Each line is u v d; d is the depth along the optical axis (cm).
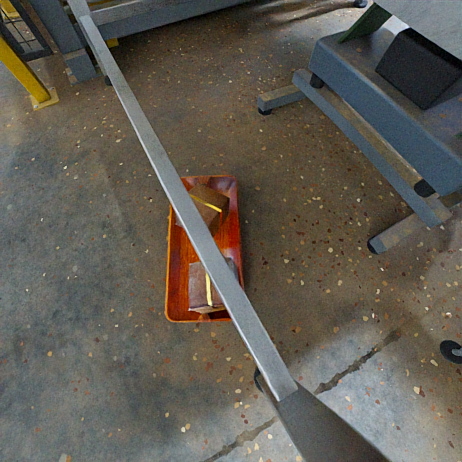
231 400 55.8
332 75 69.3
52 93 96.7
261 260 69.0
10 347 59.7
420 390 56.0
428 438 52.6
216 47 109.5
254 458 51.1
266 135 86.4
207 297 53.9
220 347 60.5
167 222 73.4
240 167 80.9
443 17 36.5
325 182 78.9
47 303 64.2
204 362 59.1
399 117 57.4
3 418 54.0
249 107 92.2
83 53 91.2
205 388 56.8
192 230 44.4
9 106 95.0
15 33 115.0
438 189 56.9
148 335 61.5
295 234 71.9
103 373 57.8
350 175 80.2
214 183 75.1
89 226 73.1
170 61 105.1
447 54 49.1
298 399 31.8
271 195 76.9
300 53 107.9
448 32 36.7
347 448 19.0
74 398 55.5
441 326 61.6
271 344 37.2
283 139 85.8
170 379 57.5
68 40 87.8
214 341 61.1
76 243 71.0
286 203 75.8
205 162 81.7
